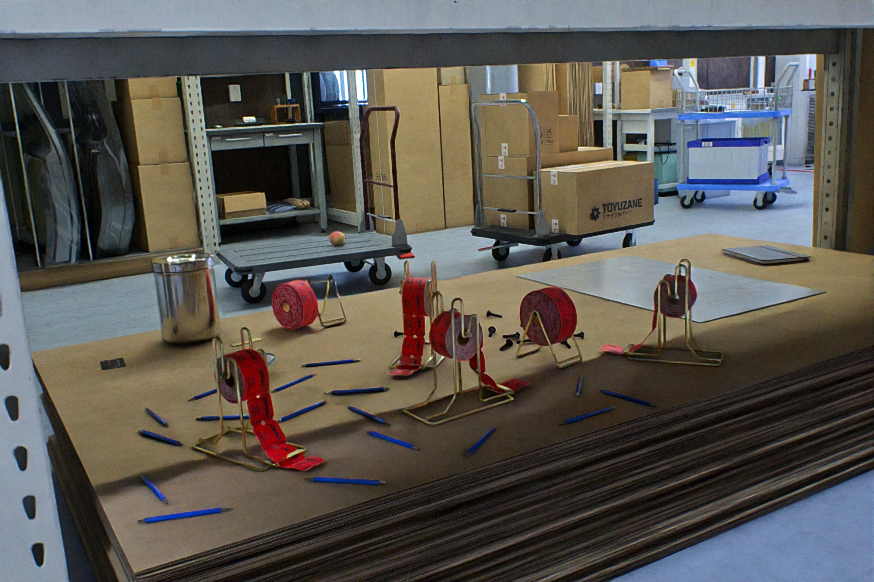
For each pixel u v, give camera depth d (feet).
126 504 4.361
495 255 16.054
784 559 5.626
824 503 6.334
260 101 21.584
